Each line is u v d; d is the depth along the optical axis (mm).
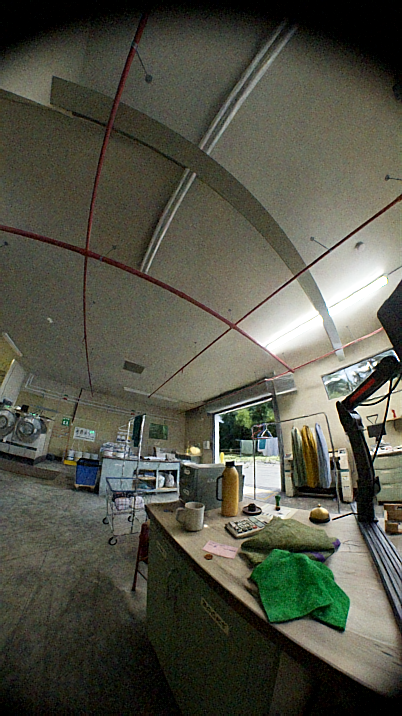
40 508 1275
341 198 561
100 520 1492
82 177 616
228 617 133
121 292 1920
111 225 1085
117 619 332
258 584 153
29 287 1574
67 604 327
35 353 3350
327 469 1076
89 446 5281
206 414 6734
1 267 1144
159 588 340
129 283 1792
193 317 2369
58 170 501
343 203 589
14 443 2796
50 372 4521
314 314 1943
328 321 1692
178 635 171
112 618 330
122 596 500
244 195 690
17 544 589
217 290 1870
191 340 2918
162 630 217
